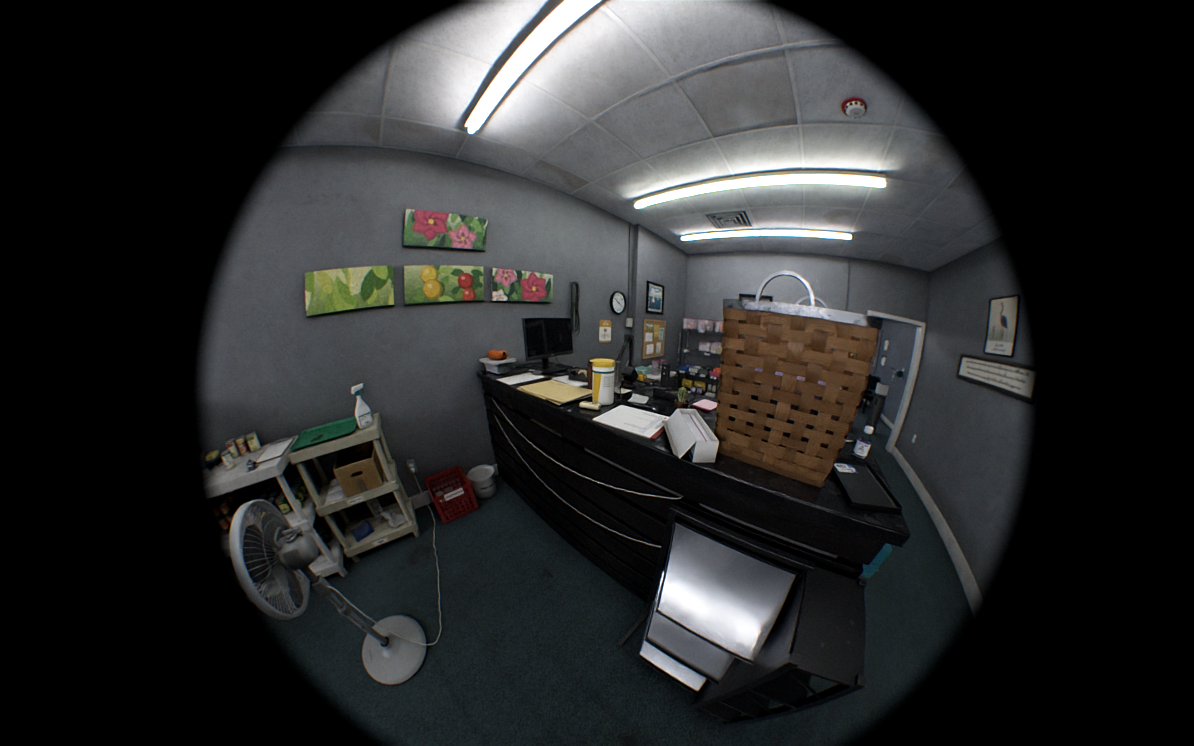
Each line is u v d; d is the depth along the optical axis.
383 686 0.322
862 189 0.930
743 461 0.665
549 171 1.545
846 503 0.429
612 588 1.166
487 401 1.858
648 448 0.774
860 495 0.439
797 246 2.566
